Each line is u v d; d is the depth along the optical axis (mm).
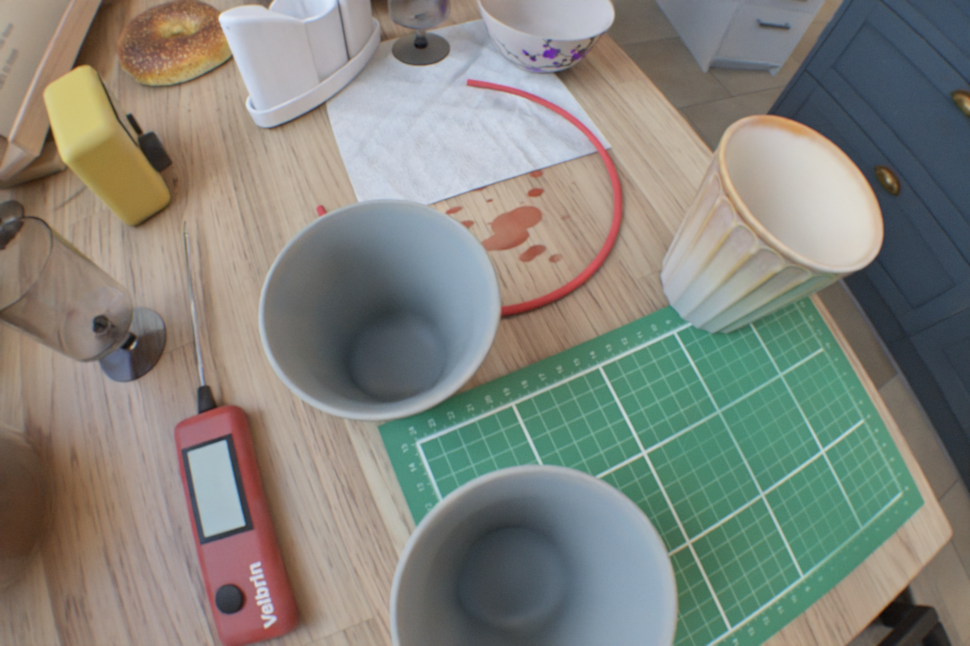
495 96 320
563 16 335
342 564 201
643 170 304
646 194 296
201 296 248
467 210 281
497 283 176
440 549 151
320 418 227
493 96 320
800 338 259
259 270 257
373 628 191
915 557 213
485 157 297
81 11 297
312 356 187
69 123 201
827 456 231
